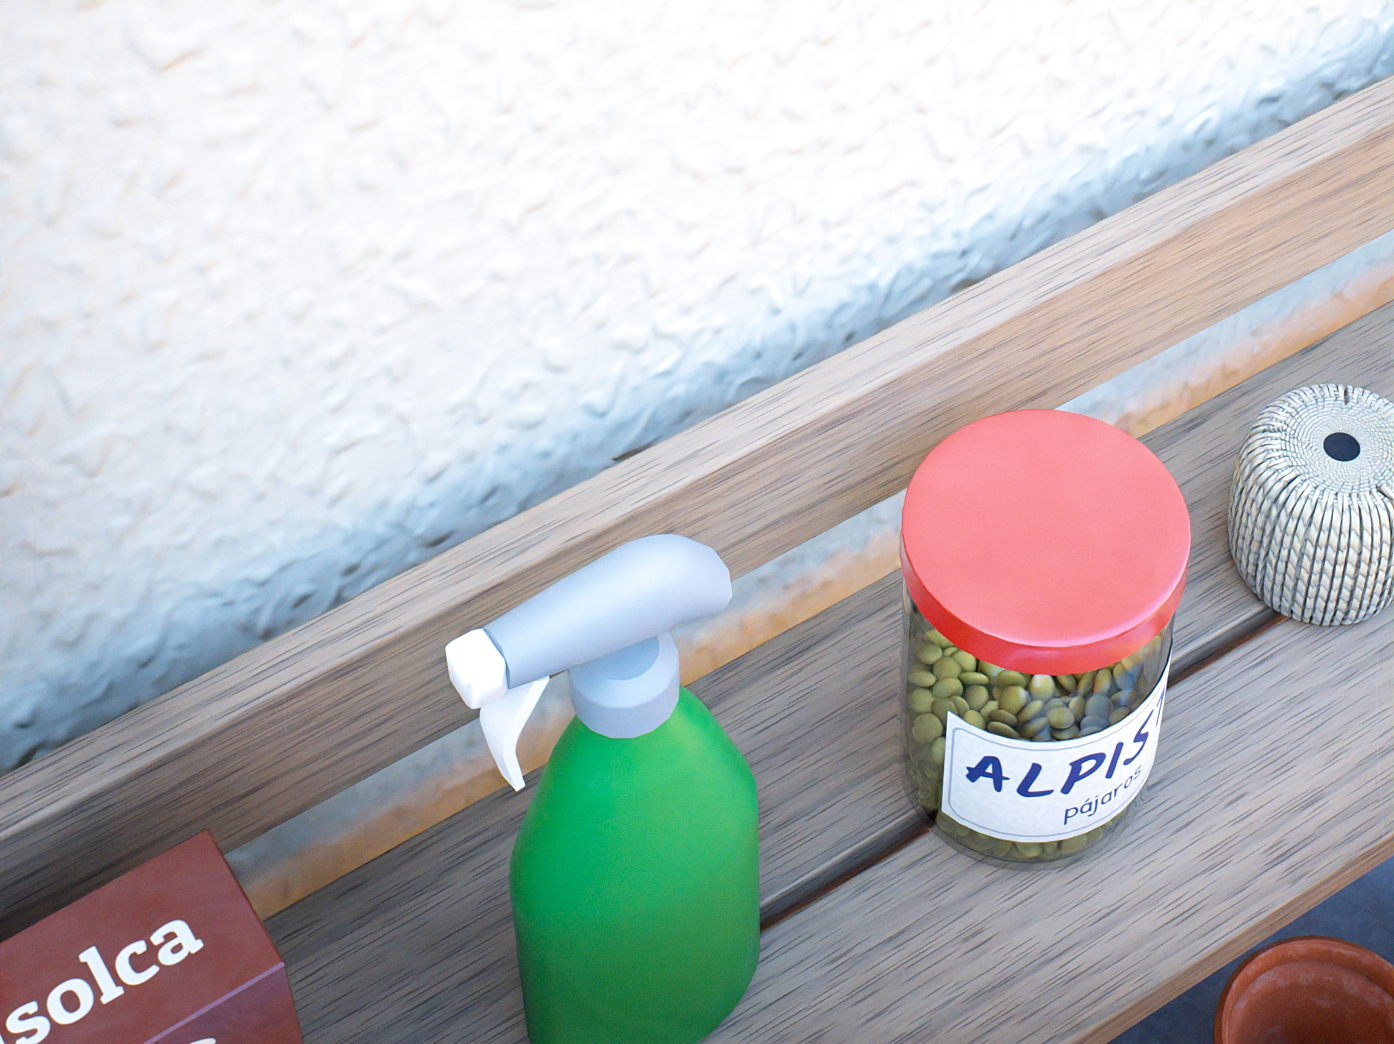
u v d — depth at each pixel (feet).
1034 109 3.400
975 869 3.401
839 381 3.250
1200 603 3.675
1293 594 3.602
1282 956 4.373
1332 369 3.955
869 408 3.269
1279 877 3.404
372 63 2.716
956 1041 3.249
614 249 3.099
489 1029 3.247
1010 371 3.400
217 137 2.658
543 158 2.941
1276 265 3.618
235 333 2.833
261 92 2.655
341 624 3.005
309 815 3.414
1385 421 3.596
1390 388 3.934
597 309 3.145
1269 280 3.631
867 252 3.379
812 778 3.481
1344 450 3.566
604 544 3.125
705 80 3.015
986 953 3.326
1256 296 3.637
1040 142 3.450
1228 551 3.734
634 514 3.123
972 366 3.343
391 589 3.037
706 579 2.785
